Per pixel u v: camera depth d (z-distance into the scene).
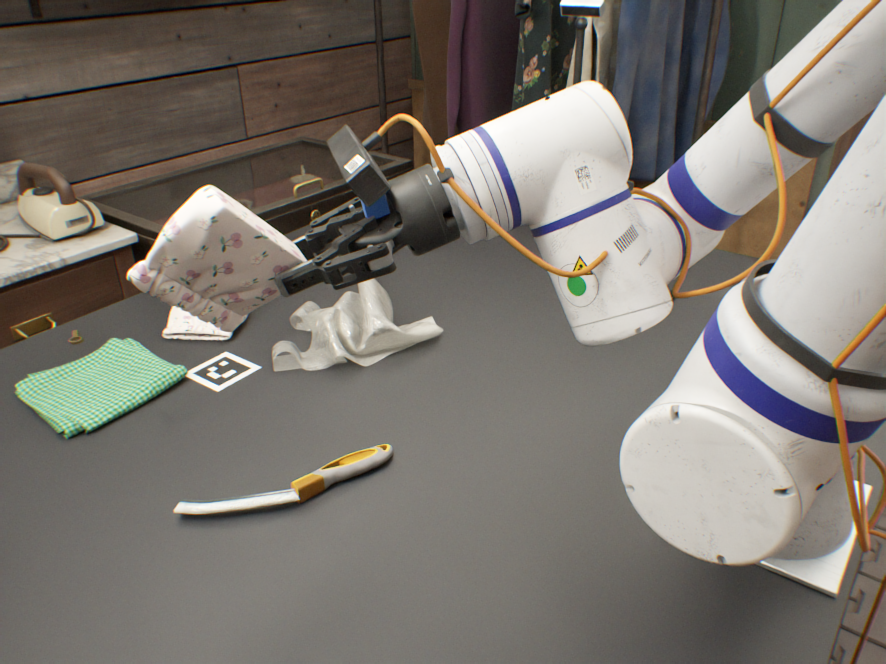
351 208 0.726
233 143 2.328
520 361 1.230
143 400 1.114
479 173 0.649
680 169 0.736
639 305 0.678
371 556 0.851
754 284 0.619
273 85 2.376
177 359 1.239
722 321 0.602
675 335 1.306
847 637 1.658
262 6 2.257
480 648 0.743
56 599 0.798
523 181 0.655
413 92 2.824
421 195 0.658
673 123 1.964
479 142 0.657
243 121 2.323
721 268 1.559
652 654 0.736
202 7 2.169
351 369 1.209
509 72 2.180
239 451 1.022
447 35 2.104
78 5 1.835
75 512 0.916
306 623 0.770
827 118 0.632
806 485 0.601
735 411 0.589
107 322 1.355
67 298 1.564
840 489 0.824
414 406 1.116
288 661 0.730
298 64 2.431
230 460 1.005
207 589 0.810
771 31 2.005
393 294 1.454
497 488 0.953
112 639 0.753
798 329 0.553
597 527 0.891
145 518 0.907
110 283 1.633
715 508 0.631
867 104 0.621
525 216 0.681
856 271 0.510
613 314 0.680
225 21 2.171
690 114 2.036
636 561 0.843
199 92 2.171
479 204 0.657
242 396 1.141
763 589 0.807
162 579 0.822
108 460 1.005
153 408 1.113
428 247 0.683
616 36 1.947
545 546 0.864
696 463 0.626
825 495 0.815
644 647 0.743
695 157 0.720
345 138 0.669
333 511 0.917
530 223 0.700
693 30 1.949
